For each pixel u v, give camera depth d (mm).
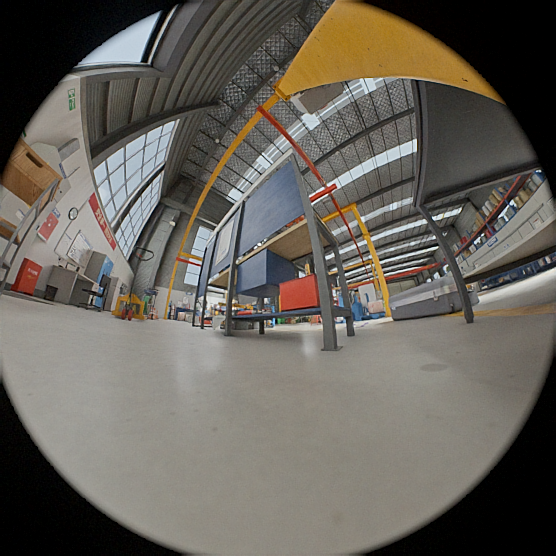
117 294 3377
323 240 1045
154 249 7976
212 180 2874
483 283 2448
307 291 770
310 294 749
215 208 13624
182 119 3601
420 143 204
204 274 2500
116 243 3295
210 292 11121
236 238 1533
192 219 4176
